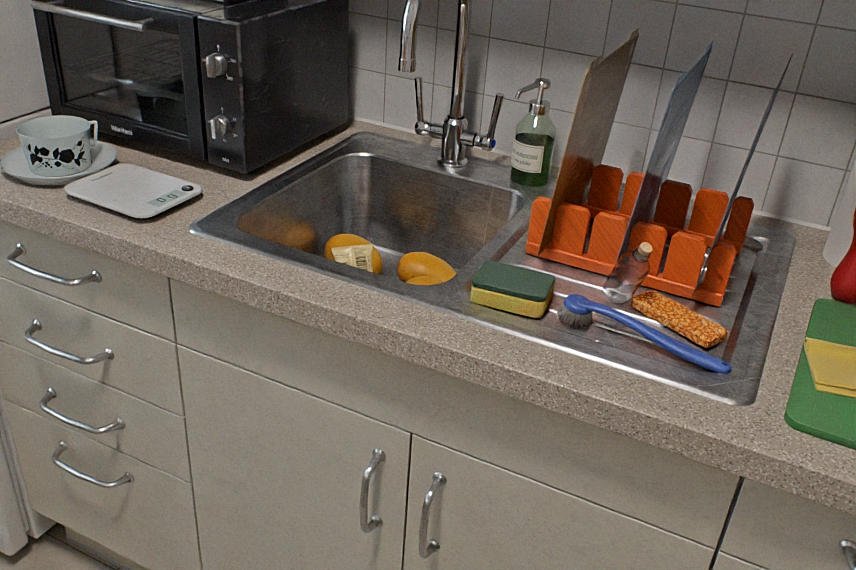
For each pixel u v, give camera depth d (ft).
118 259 3.766
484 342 3.160
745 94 4.149
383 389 3.549
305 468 4.026
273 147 4.399
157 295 3.959
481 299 3.386
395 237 4.882
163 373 4.209
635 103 4.418
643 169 4.557
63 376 4.644
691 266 3.499
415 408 3.512
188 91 4.170
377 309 3.316
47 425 4.960
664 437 2.851
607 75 3.587
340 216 4.819
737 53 4.083
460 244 4.701
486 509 3.585
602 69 3.453
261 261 3.594
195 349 4.008
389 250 4.928
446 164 4.633
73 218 3.831
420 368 3.400
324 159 4.625
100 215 3.875
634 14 4.222
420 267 4.408
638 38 4.264
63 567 5.743
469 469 3.526
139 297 4.028
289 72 4.339
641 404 2.888
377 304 3.348
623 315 3.213
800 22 3.900
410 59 3.821
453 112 4.527
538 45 4.519
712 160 4.366
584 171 3.921
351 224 4.905
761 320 3.413
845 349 3.142
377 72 5.045
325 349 3.603
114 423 4.549
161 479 4.652
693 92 3.756
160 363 4.184
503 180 4.527
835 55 3.894
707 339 3.207
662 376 3.019
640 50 4.286
